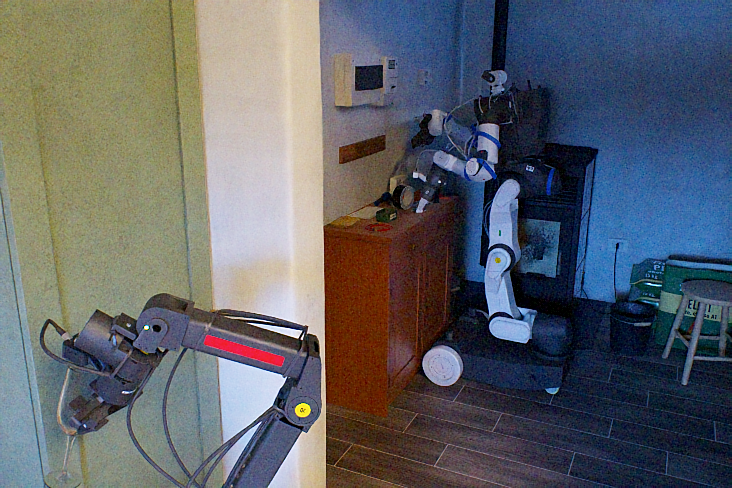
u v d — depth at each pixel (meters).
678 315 3.538
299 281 1.544
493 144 2.873
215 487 1.739
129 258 1.368
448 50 4.204
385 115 3.449
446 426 2.983
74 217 1.229
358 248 2.885
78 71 1.196
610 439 2.894
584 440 2.886
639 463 2.730
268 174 1.477
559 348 3.242
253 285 1.572
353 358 3.043
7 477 1.304
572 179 3.725
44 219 1.162
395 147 3.615
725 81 3.838
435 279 3.449
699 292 3.344
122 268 1.354
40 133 1.142
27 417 1.225
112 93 1.273
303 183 1.506
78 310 1.265
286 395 1.053
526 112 3.189
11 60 1.067
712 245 4.086
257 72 1.424
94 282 1.292
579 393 3.275
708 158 3.981
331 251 2.947
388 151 3.539
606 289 4.431
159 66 1.375
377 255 2.854
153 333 0.981
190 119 1.470
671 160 4.064
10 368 1.209
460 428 2.969
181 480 1.619
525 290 3.994
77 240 1.242
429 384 3.351
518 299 4.027
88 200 1.253
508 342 3.429
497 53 4.065
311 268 1.585
